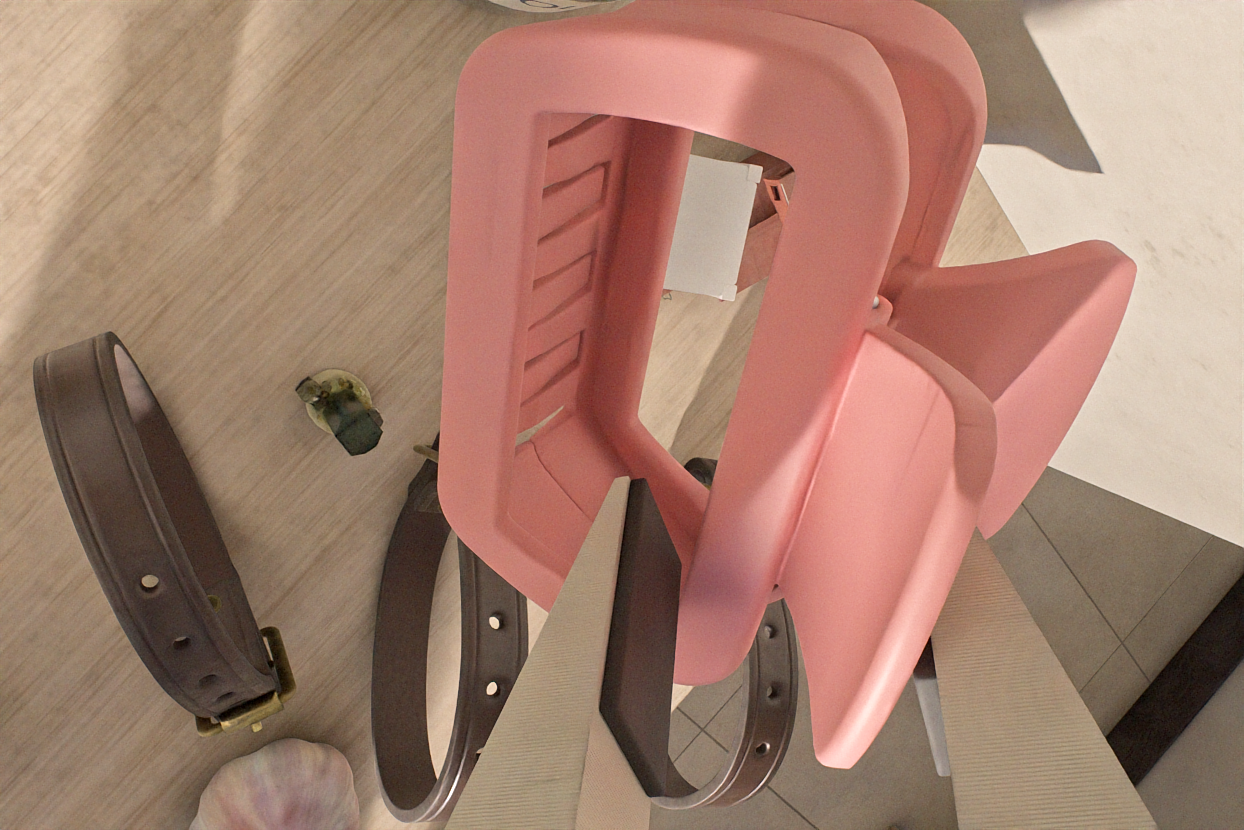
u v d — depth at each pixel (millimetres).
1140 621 1870
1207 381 552
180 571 243
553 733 98
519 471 154
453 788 292
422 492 342
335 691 381
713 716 1536
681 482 160
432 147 341
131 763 358
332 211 334
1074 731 82
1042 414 129
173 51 304
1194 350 538
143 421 320
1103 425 690
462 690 284
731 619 128
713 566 125
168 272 320
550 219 131
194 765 367
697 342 401
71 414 247
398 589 374
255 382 339
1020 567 1706
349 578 371
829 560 114
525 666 106
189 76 308
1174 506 706
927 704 94
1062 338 120
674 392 403
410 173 340
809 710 1608
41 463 321
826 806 1680
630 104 99
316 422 347
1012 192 550
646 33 95
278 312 336
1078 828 76
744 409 111
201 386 333
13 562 325
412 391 361
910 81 109
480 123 109
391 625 374
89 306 314
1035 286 114
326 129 327
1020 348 119
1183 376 567
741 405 111
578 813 91
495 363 125
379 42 326
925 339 117
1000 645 90
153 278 319
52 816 352
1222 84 384
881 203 93
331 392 341
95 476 240
